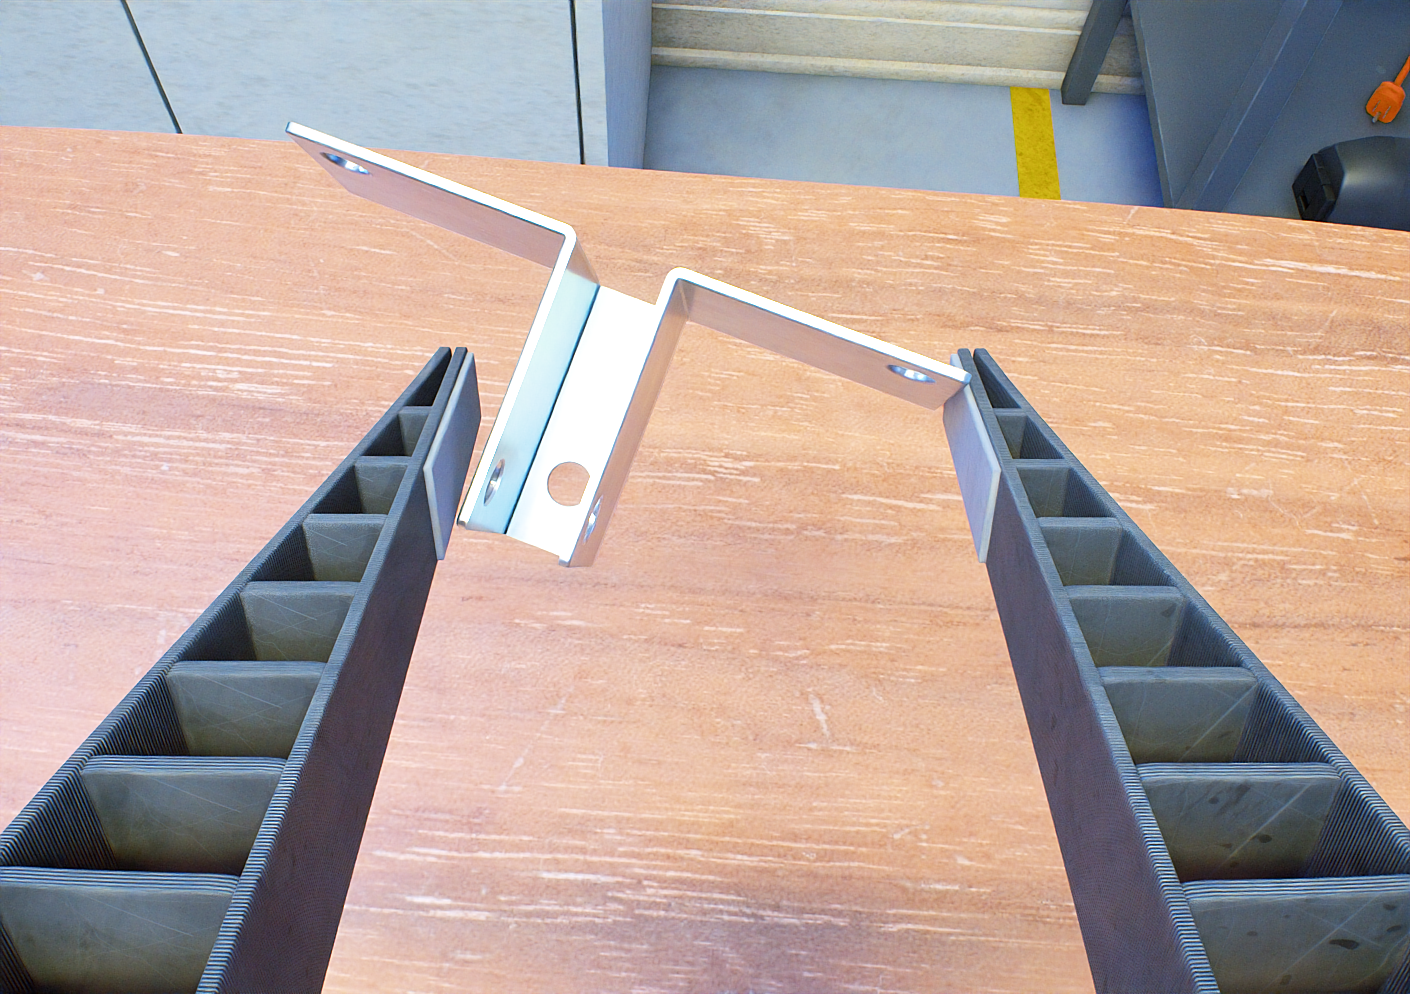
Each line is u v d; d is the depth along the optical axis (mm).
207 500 382
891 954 328
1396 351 422
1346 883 100
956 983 326
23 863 106
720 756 351
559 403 199
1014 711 360
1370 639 374
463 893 332
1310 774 110
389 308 416
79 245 423
